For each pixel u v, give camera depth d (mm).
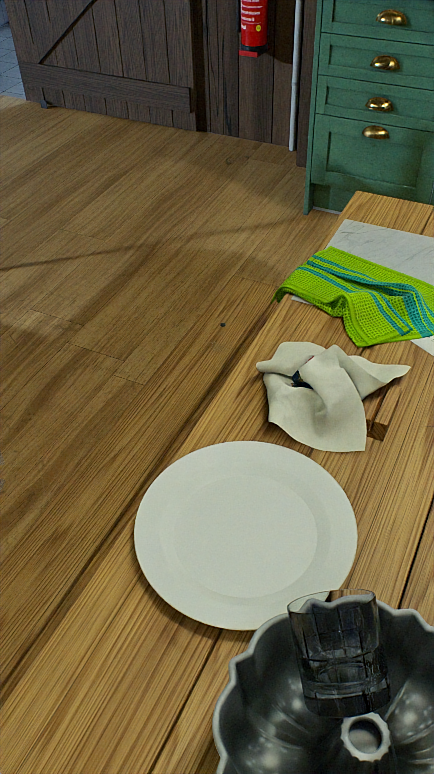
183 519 850
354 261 1257
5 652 1049
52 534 1202
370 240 1314
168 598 757
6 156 3340
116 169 3213
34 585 1131
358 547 824
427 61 2287
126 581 798
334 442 939
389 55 2327
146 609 771
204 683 710
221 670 719
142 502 852
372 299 1141
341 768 586
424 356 1071
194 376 1490
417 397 1005
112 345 2284
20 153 3361
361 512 860
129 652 736
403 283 1157
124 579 800
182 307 2427
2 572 1150
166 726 680
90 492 1267
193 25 3161
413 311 1128
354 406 918
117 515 1228
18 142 3453
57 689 709
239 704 634
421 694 685
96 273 2593
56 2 3346
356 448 917
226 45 3153
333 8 2308
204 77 3303
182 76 3303
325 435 944
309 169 2725
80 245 2739
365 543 827
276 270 2580
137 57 3345
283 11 2944
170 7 3109
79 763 657
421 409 988
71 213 2925
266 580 787
